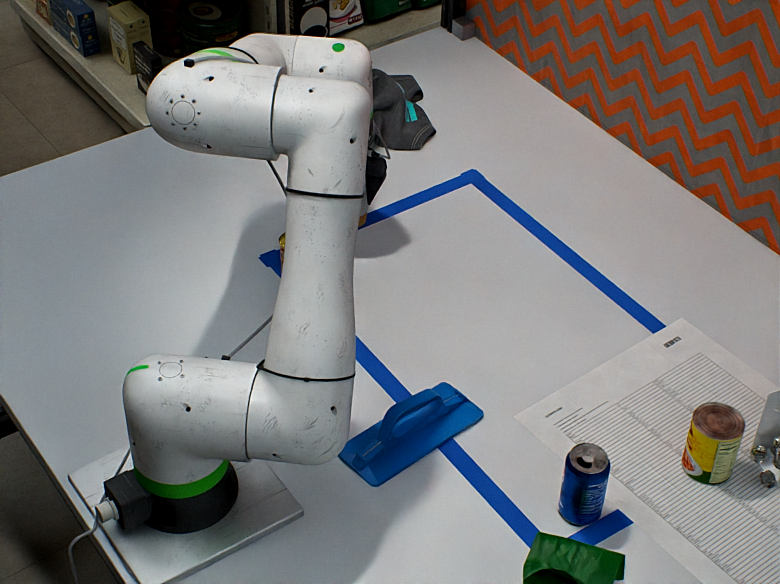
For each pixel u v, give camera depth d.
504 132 2.712
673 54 2.476
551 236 2.467
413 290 2.347
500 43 2.914
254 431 1.787
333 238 1.756
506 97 2.807
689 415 2.139
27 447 3.094
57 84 4.204
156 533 1.922
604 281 2.377
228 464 1.938
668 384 2.189
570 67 2.741
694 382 2.194
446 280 2.369
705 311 2.324
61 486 2.007
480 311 2.311
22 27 4.444
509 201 2.543
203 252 2.411
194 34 3.840
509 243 2.450
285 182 2.571
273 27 3.865
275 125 1.734
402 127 2.665
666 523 1.977
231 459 1.825
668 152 2.587
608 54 2.628
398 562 1.913
